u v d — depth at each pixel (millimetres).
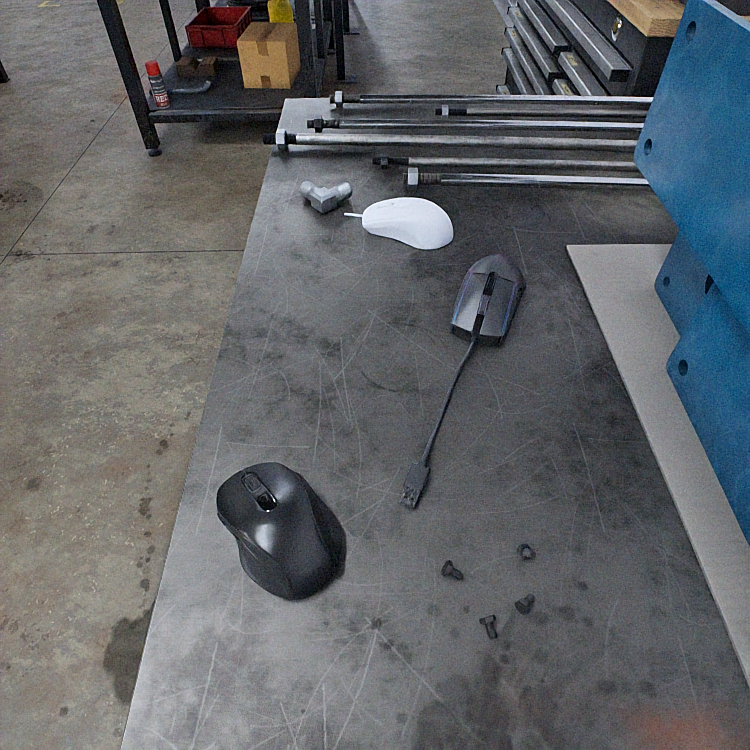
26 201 2371
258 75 2623
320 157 755
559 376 482
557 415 454
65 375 1678
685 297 500
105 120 2923
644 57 1037
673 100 434
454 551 376
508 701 314
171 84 2725
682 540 379
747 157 347
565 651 332
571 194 687
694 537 376
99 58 3593
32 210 2320
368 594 356
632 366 485
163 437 1521
